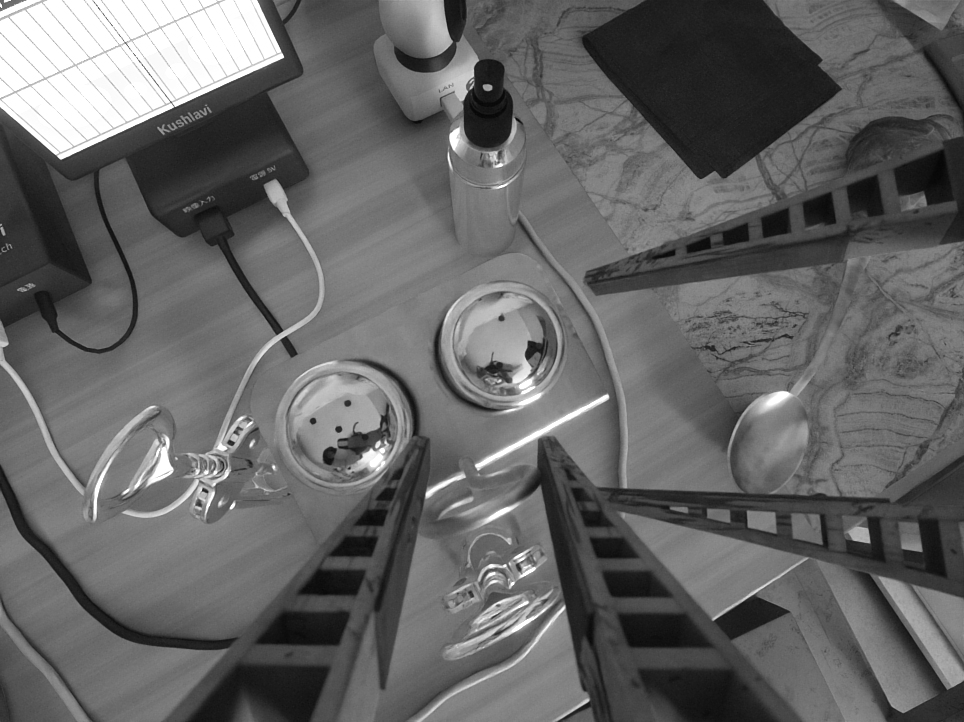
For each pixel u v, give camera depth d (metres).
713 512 0.356
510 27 0.450
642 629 0.073
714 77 0.432
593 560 0.084
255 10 0.310
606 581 0.082
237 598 0.343
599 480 0.361
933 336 0.384
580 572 0.082
